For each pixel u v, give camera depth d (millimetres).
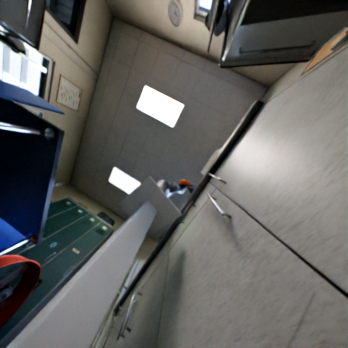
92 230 1870
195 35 1611
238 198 285
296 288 118
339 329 87
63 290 184
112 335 694
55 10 3057
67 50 1737
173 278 372
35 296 1034
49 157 594
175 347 217
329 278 103
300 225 142
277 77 1560
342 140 150
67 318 147
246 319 142
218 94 1916
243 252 194
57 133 549
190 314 227
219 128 2017
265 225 184
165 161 2374
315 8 304
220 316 172
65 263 1338
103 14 1894
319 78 250
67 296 159
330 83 216
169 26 1683
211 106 1972
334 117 175
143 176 2566
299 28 335
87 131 2662
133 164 2562
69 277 1331
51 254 1347
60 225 1688
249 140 403
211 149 2115
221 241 258
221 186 411
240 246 205
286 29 341
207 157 2165
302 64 1194
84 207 2205
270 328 119
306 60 414
